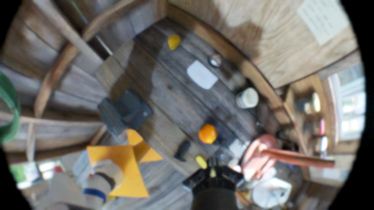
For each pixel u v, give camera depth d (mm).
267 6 178
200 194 111
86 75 523
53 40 183
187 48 538
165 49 527
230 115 477
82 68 460
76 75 444
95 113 877
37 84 185
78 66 423
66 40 254
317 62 130
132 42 526
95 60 442
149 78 487
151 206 988
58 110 409
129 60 500
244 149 444
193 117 463
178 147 430
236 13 294
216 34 457
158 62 508
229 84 511
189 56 527
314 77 168
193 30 548
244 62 455
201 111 471
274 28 219
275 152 287
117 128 311
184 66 512
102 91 784
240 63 482
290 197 324
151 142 426
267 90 442
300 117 274
